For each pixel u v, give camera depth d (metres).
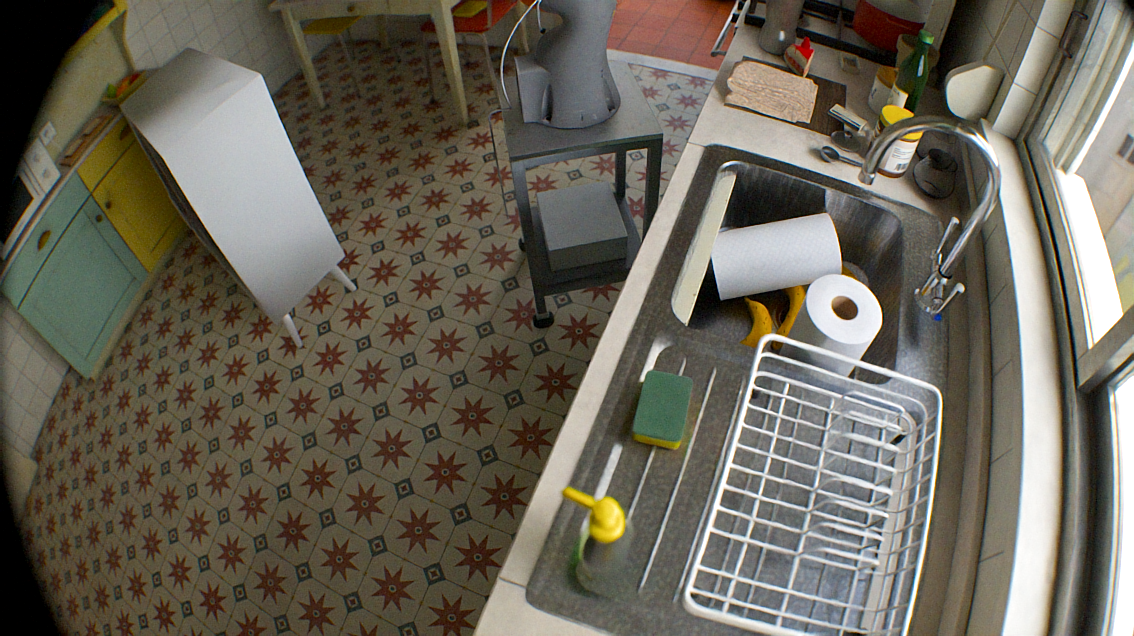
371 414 1.762
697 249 0.973
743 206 1.132
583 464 0.746
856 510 0.713
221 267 2.107
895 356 0.838
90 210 1.520
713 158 1.049
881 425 0.748
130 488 1.563
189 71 1.261
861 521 0.705
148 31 1.675
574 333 1.915
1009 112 0.853
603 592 0.667
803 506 0.719
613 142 1.312
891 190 1.025
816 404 0.796
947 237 0.827
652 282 0.896
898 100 1.012
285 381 1.820
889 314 0.927
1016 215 0.775
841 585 0.661
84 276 1.589
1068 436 0.560
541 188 2.266
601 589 0.669
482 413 1.768
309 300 1.999
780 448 0.763
